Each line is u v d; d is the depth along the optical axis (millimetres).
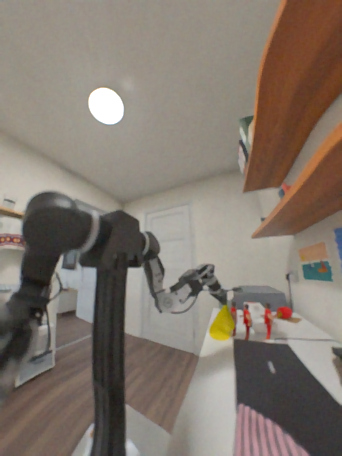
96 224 237
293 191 295
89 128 1004
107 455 181
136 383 876
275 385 214
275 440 141
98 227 241
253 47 491
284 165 620
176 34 463
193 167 1536
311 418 164
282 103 326
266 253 1196
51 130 949
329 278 429
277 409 172
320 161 177
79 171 1556
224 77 626
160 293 372
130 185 1912
